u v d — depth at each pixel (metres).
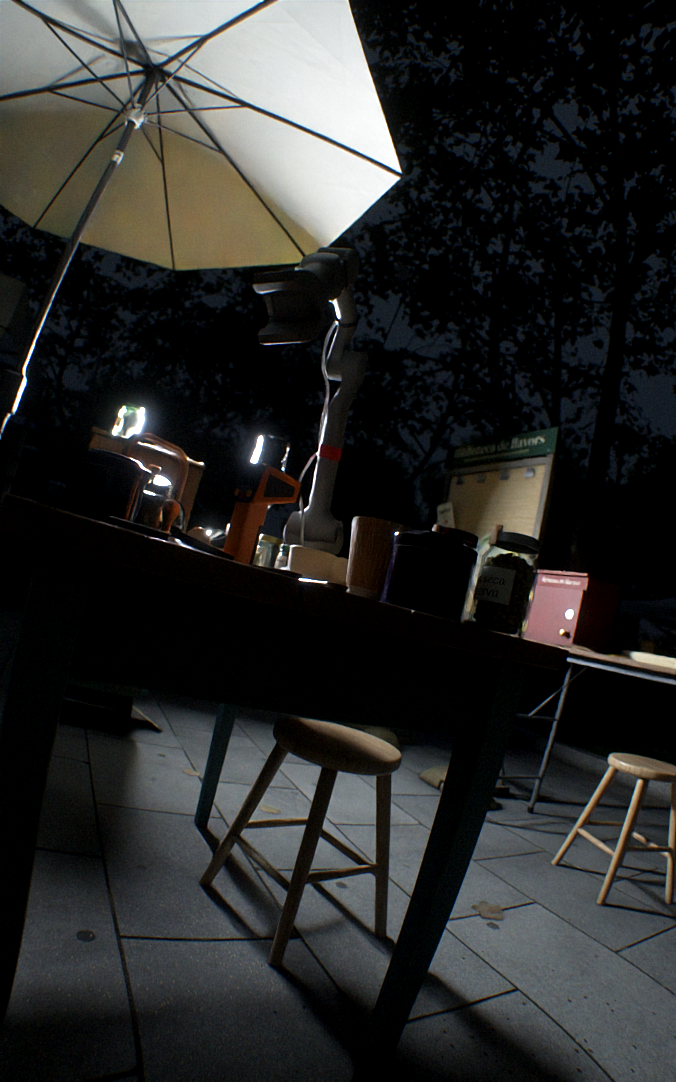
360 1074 0.591
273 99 1.592
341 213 2.024
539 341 10.438
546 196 8.764
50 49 1.463
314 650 0.539
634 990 0.939
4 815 0.392
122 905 0.938
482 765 0.634
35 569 0.412
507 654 0.603
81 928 0.816
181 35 1.404
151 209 2.299
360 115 1.482
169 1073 0.572
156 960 0.800
